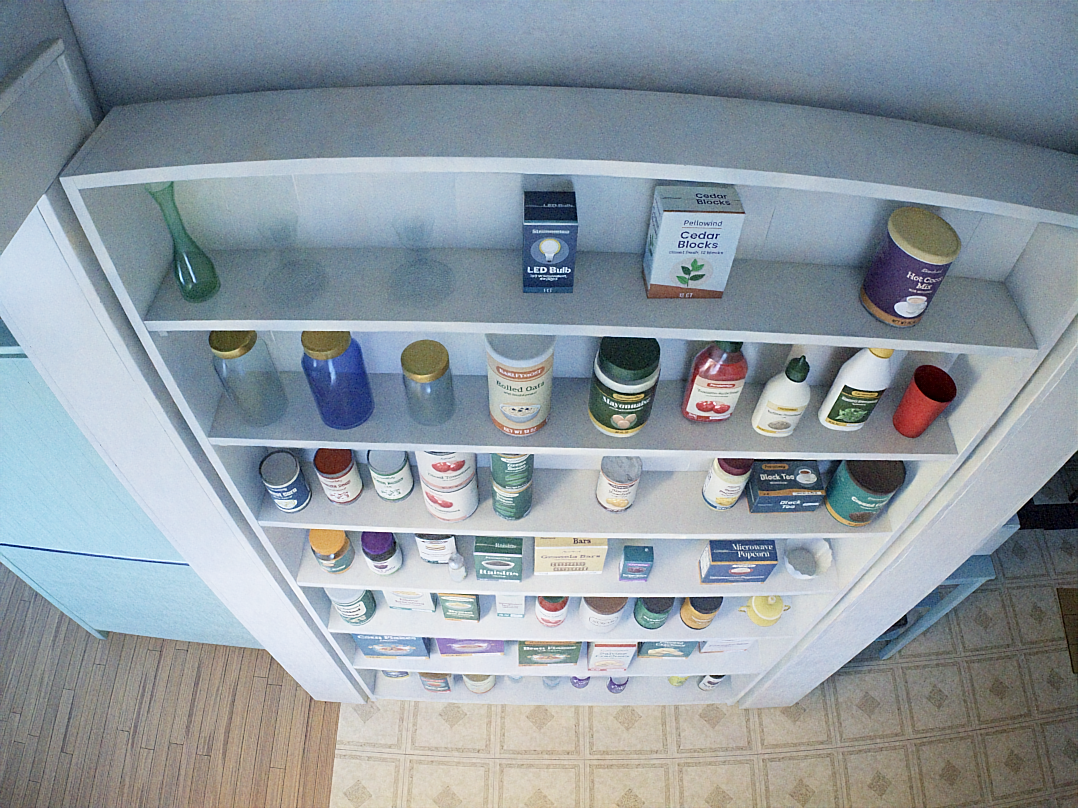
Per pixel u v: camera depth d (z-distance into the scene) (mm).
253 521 1311
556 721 2380
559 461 1386
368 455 1291
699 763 2295
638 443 1106
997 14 673
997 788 2182
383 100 752
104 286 825
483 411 1135
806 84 782
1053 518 2886
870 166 710
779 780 2253
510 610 1798
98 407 999
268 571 1468
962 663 2490
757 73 775
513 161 689
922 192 695
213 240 942
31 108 628
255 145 699
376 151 689
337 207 903
